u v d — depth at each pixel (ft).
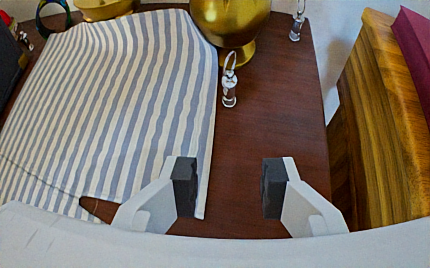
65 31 1.038
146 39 0.841
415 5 0.662
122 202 0.587
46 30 1.012
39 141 0.705
